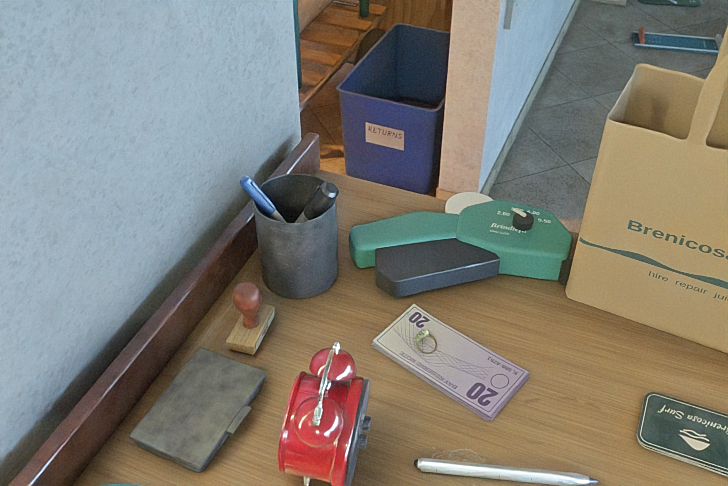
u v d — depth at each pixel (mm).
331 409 553
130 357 661
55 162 560
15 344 569
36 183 547
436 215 828
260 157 872
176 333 719
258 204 739
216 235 821
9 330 559
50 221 571
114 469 635
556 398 689
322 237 742
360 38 2733
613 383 701
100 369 681
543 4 2537
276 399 689
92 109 583
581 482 617
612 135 651
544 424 668
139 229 683
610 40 3211
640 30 3206
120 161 632
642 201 676
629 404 684
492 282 801
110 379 643
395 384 701
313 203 731
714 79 583
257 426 667
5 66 493
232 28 743
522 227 801
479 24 1945
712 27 3305
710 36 3241
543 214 825
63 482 608
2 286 541
